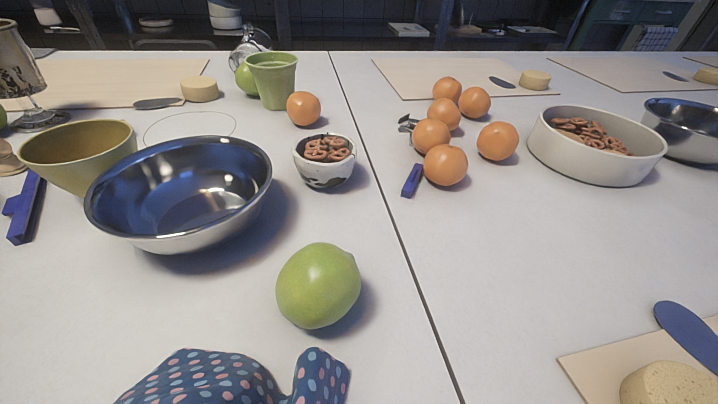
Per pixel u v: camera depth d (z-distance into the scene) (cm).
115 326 24.1
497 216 36.5
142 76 63.9
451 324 25.7
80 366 21.7
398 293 27.7
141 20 171.8
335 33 183.8
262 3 197.5
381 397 21.3
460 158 37.4
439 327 25.4
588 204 39.2
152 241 23.6
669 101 53.9
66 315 24.5
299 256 22.8
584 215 37.5
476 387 22.1
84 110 51.7
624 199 40.4
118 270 28.0
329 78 70.1
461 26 210.4
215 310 25.5
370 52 88.8
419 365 23.0
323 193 38.1
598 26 254.2
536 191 40.8
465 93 54.7
